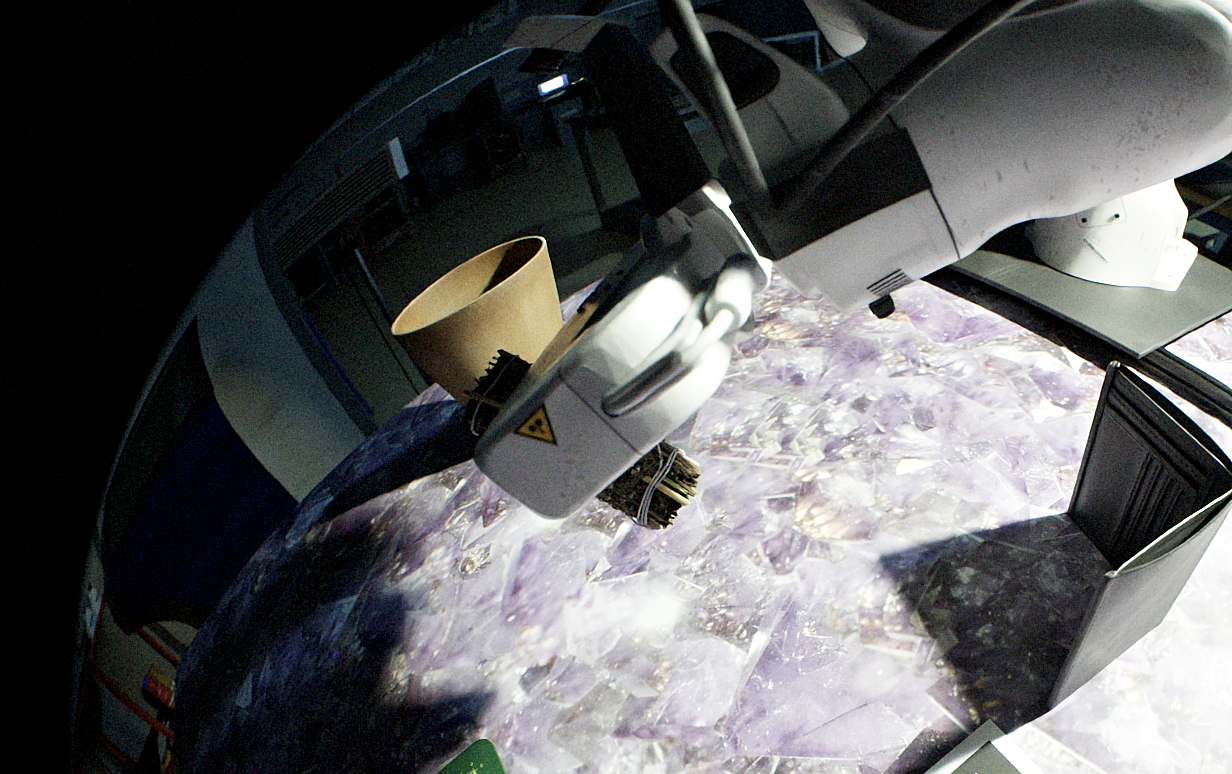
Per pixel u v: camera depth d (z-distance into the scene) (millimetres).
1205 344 486
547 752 329
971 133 118
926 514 392
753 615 362
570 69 4681
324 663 363
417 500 429
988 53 98
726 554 382
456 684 350
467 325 306
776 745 329
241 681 362
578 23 64
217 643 386
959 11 84
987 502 396
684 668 349
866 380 454
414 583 388
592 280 2255
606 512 403
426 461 451
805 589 369
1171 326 454
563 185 3295
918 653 350
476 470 437
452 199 4193
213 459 879
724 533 389
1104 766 321
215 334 625
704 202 171
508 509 412
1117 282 480
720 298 119
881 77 106
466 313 297
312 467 1467
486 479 430
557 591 376
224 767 327
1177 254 509
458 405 486
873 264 155
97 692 664
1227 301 484
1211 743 325
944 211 139
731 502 401
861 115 97
